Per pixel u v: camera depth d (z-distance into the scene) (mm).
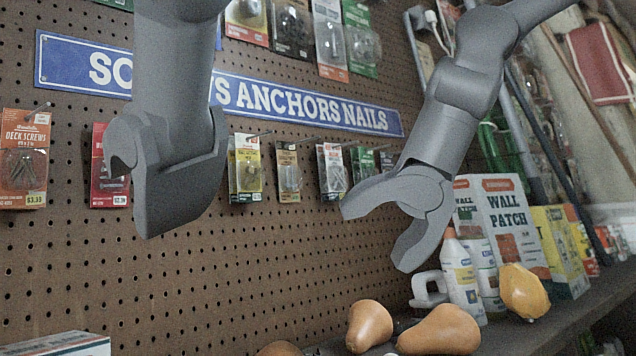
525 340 734
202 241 713
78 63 671
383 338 744
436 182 557
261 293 755
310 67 1068
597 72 2349
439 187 555
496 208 1003
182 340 637
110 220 626
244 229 776
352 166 1029
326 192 944
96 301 579
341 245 929
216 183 410
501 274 884
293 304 792
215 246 726
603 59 2334
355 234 971
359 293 916
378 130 1172
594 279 1265
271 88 945
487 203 998
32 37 640
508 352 679
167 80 341
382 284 975
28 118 563
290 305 787
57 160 606
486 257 916
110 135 409
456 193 1034
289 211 862
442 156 566
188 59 334
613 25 3757
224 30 911
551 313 904
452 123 567
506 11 563
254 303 739
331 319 841
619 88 2272
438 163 566
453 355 681
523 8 566
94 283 585
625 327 1465
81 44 685
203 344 656
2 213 542
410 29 1463
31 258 547
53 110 625
